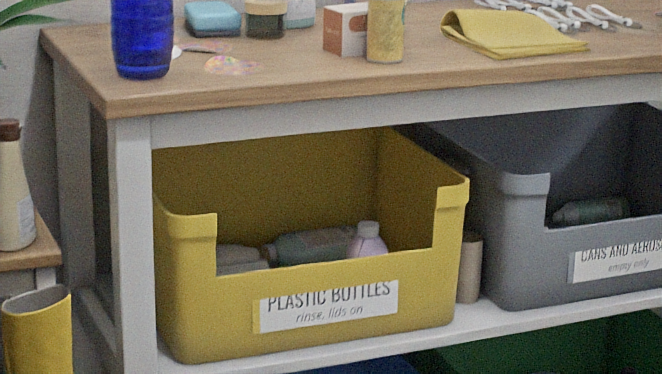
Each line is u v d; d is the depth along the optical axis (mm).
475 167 1923
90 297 1928
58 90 1864
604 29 1937
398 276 1801
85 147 1899
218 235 2039
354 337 1810
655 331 2258
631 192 2277
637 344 2311
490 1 2075
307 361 1763
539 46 1788
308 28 1895
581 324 2388
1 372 2028
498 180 1861
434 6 2076
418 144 2108
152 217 1747
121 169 1568
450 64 1708
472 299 1938
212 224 1662
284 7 1813
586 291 1949
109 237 2029
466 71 1695
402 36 1702
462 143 2166
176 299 1698
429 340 1831
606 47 1836
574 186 2277
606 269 1946
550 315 1906
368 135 2084
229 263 1920
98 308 1892
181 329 1710
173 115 1578
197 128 1596
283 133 1643
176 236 1658
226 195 2025
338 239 2041
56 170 1960
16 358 1411
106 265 2042
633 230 1943
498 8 2045
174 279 1689
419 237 1956
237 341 1741
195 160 1989
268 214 2061
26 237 1650
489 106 1750
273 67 1669
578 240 1909
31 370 1417
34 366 1416
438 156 2044
